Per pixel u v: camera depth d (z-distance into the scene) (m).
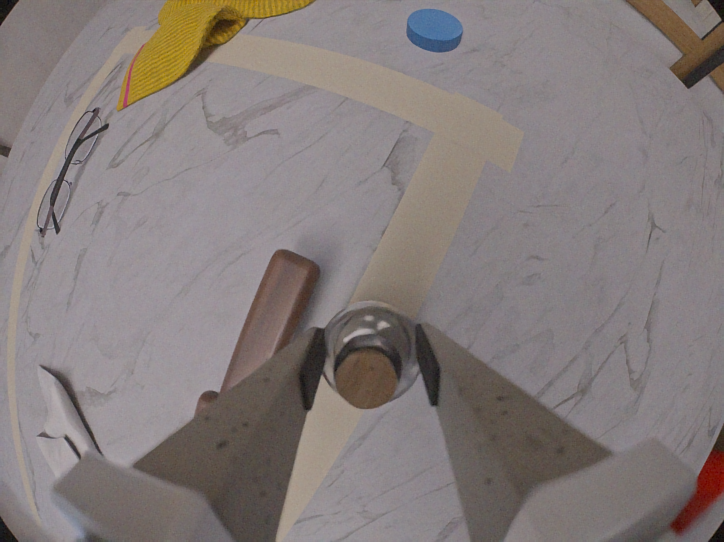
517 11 0.186
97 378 0.183
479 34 0.185
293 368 0.067
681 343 0.156
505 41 0.184
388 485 0.166
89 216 0.194
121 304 0.185
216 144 0.189
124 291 0.186
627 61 0.177
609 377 0.161
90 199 0.196
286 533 0.166
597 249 0.169
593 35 0.181
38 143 0.215
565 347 0.166
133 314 0.184
